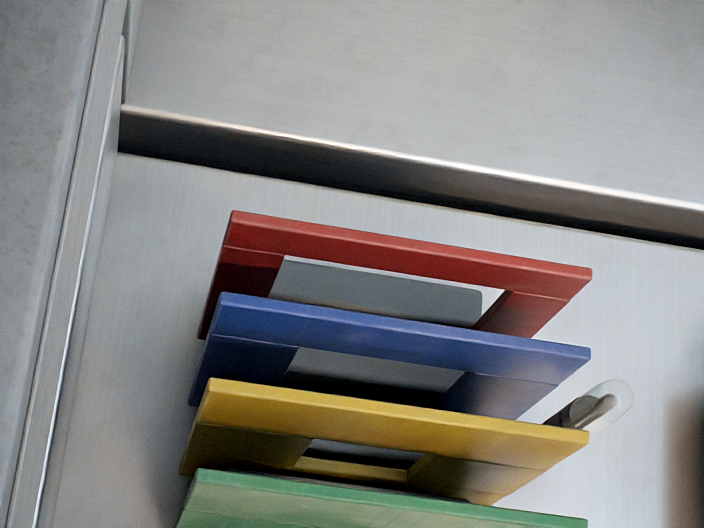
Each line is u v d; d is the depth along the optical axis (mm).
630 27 661
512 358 444
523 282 457
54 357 307
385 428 431
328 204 590
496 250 599
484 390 481
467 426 421
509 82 634
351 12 630
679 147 640
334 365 510
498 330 505
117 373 543
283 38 617
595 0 662
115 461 530
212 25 612
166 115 591
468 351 441
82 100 285
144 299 557
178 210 575
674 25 667
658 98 648
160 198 575
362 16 630
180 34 606
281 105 604
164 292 560
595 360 590
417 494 499
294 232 434
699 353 602
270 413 426
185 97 595
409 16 636
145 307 556
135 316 553
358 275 526
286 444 463
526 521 413
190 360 551
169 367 548
